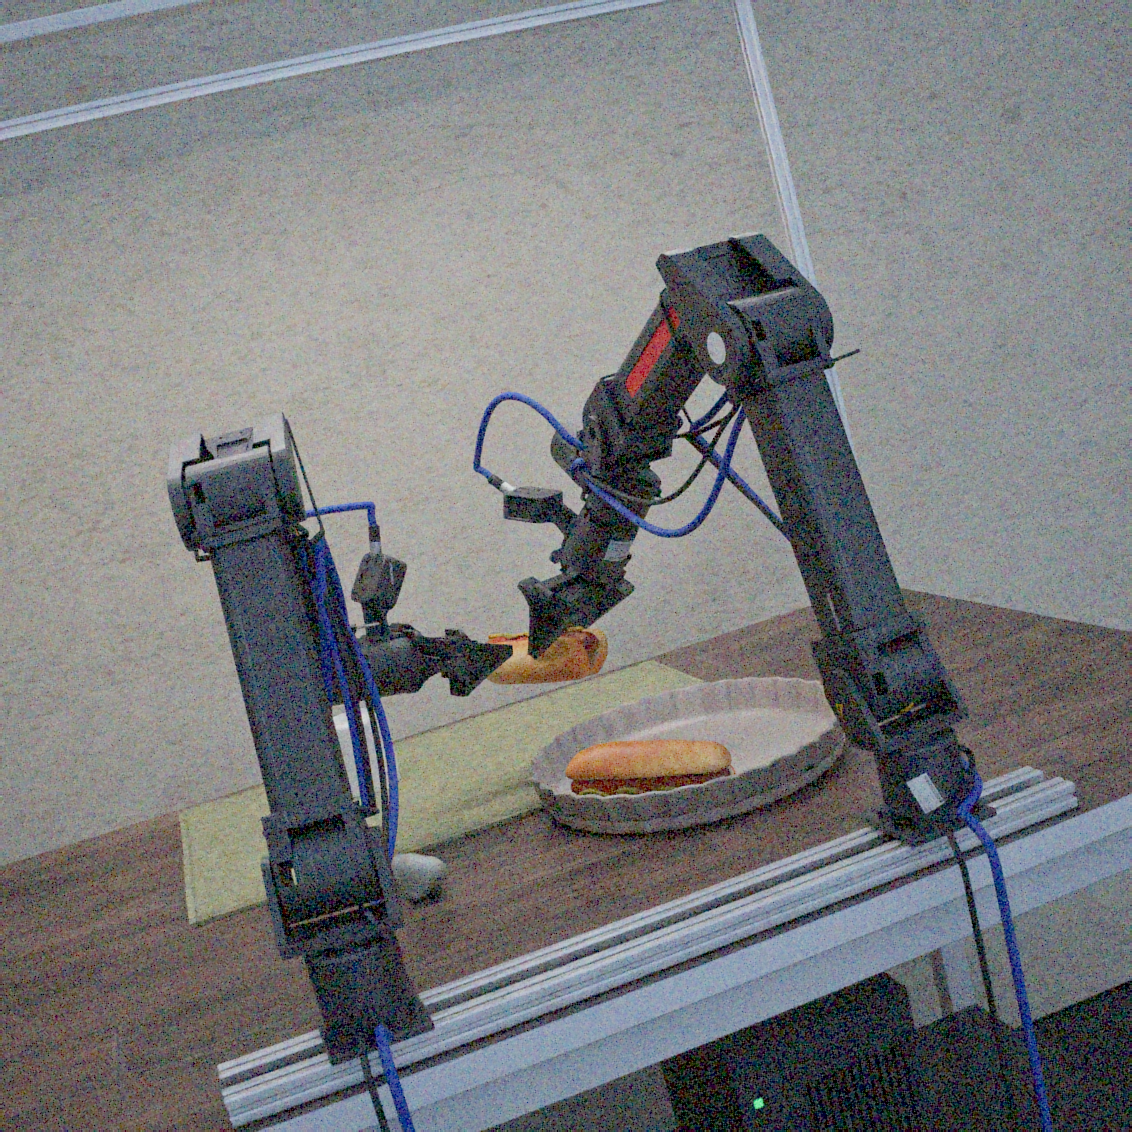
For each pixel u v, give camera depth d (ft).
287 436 3.514
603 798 4.077
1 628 6.203
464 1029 3.121
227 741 6.481
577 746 4.786
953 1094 5.862
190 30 6.162
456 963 3.551
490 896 3.930
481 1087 3.123
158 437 6.290
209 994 3.738
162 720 6.404
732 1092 4.798
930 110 7.017
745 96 6.785
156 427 6.284
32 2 5.996
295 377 6.408
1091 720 4.054
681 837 4.001
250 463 3.299
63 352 6.161
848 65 6.894
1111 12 7.210
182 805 6.459
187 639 6.398
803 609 6.253
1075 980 7.679
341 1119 3.008
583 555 4.454
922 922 3.395
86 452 6.223
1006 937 3.251
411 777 5.204
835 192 6.936
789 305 3.454
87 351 6.185
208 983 3.814
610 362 6.745
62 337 6.155
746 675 5.455
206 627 6.414
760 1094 4.791
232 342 6.328
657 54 6.665
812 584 3.500
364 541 6.548
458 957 3.584
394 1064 3.071
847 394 7.045
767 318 3.420
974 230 7.131
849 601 3.407
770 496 6.997
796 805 4.014
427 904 3.988
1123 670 4.396
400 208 6.449
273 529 3.253
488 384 6.618
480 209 6.535
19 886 5.125
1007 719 4.246
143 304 6.223
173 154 6.194
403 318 6.498
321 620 3.438
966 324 7.166
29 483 6.177
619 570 4.543
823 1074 4.852
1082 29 7.179
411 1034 3.058
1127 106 7.278
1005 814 3.442
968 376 7.194
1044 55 7.140
